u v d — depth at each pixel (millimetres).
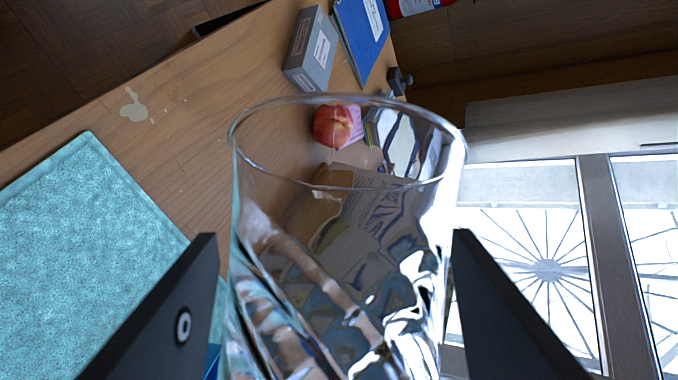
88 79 1025
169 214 450
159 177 439
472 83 2041
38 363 328
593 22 1681
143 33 1170
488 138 1380
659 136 1143
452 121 1781
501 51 1912
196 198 486
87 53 1024
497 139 1351
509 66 1945
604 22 1666
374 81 1014
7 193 311
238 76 557
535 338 57
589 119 1225
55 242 341
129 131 408
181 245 460
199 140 491
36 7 921
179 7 1288
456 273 93
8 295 310
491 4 1791
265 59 612
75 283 355
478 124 1452
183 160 469
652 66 1576
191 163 480
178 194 462
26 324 321
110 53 1079
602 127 1177
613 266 1051
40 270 330
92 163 370
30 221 324
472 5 1826
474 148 1377
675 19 1564
